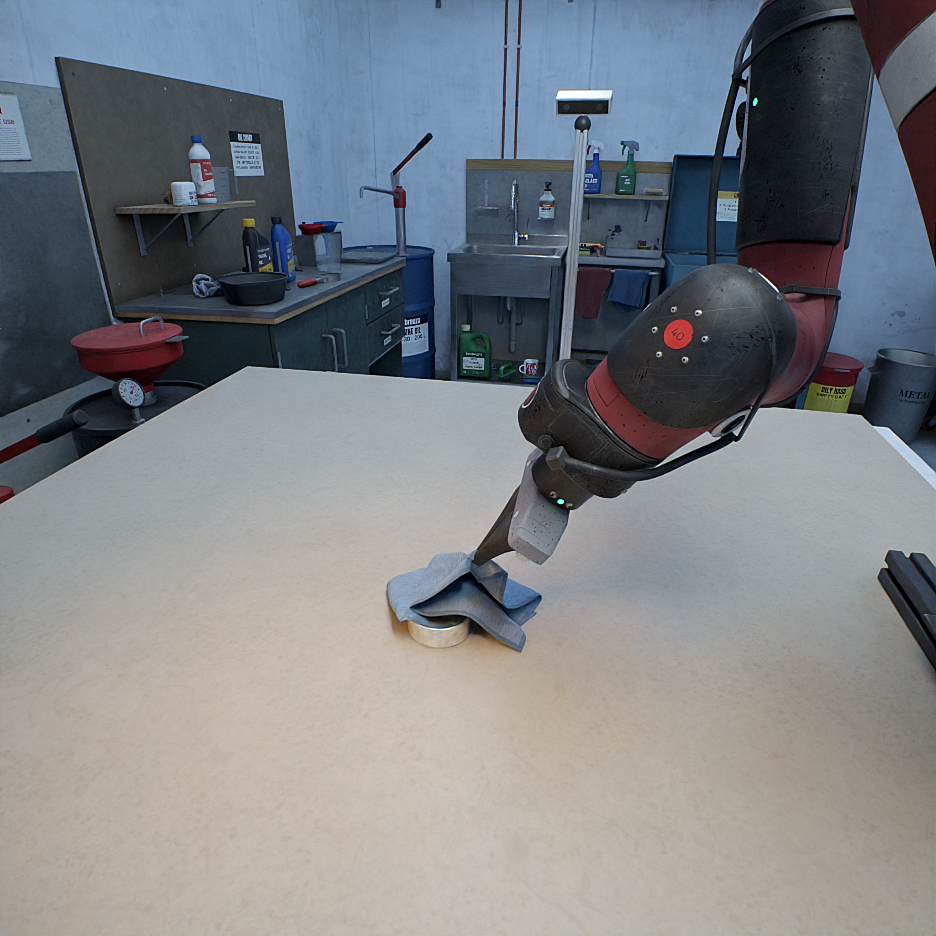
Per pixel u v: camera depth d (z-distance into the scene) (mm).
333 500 801
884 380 3046
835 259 444
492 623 560
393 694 505
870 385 3159
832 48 405
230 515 764
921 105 266
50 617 582
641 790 425
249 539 715
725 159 3050
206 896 355
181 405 1120
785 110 426
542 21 2957
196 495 810
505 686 514
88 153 1698
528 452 943
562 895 360
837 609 605
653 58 2928
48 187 1591
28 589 621
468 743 461
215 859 376
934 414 3177
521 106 3153
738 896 358
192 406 1115
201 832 392
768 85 434
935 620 520
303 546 703
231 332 1839
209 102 2196
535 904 355
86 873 364
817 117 416
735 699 500
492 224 3440
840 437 1011
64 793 413
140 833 390
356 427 1029
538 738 466
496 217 3418
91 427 1457
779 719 481
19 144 1485
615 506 794
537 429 426
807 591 632
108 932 334
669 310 366
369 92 3277
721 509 788
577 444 422
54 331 1671
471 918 348
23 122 1491
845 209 432
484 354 3348
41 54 1522
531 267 3029
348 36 3169
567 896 360
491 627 557
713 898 357
